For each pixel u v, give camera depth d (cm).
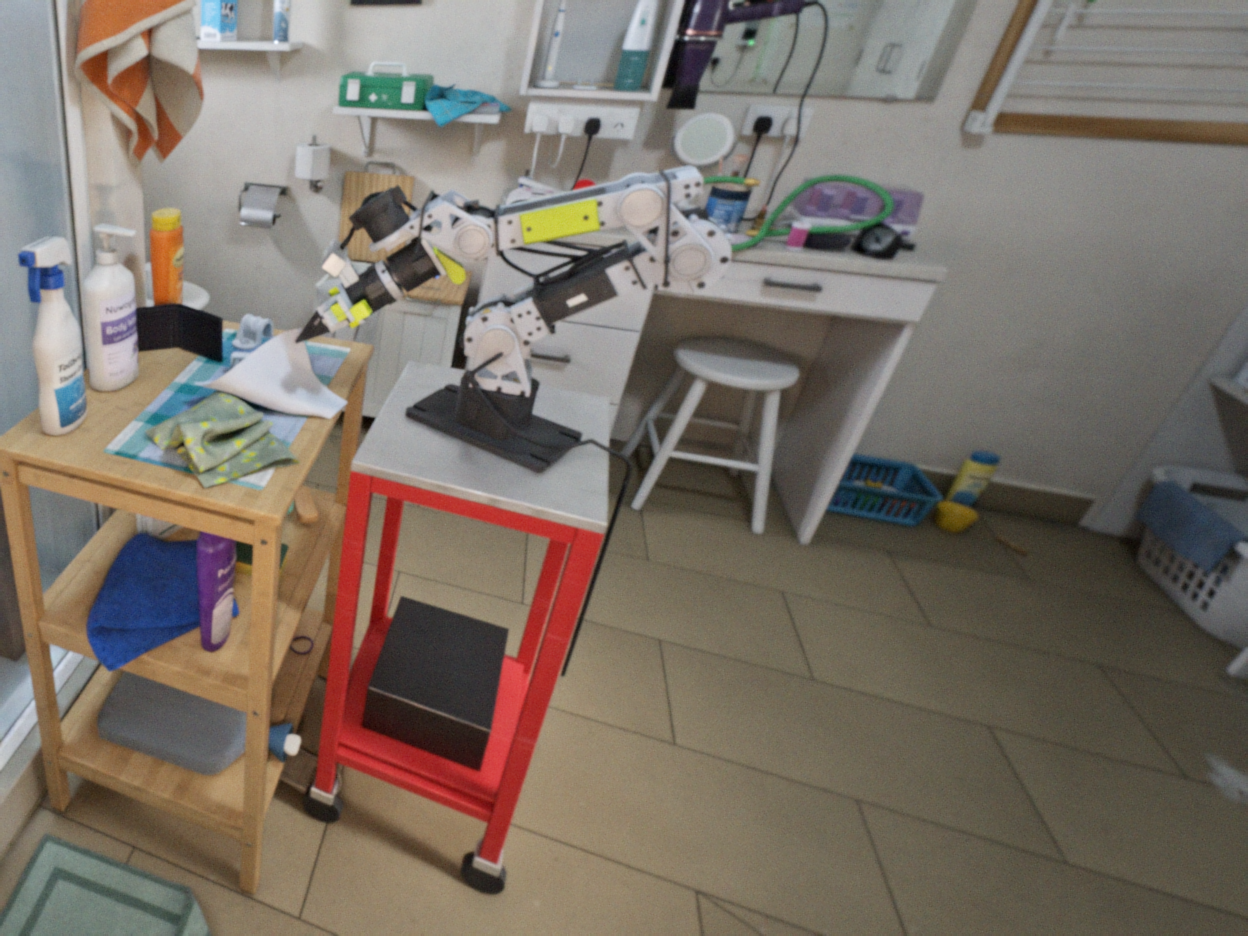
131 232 102.9
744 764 147.5
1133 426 199.8
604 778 144.7
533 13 210.6
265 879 128.1
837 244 174.9
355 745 126.1
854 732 153.9
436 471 97.9
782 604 186.1
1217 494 197.7
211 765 123.8
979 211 192.6
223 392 106.0
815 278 176.6
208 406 102.1
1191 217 178.3
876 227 173.8
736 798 141.2
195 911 121.2
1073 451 207.2
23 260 88.7
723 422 227.2
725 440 241.2
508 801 114.3
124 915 122.5
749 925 122.1
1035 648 173.9
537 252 98.6
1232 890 127.0
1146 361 192.9
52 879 127.4
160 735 127.4
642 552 203.3
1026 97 180.1
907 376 214.4
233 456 97.4
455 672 127.1
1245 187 172.8
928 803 140.5
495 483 95.5
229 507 89.0
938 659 170.9
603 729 154.4
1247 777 145.4
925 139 190.5
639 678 165.9
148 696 134.3
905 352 212.1
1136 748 150.9
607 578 194.2
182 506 93.8
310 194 258.1
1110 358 195.4
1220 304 183.0
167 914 122.6
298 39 237.5
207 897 125.5
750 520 215.8
